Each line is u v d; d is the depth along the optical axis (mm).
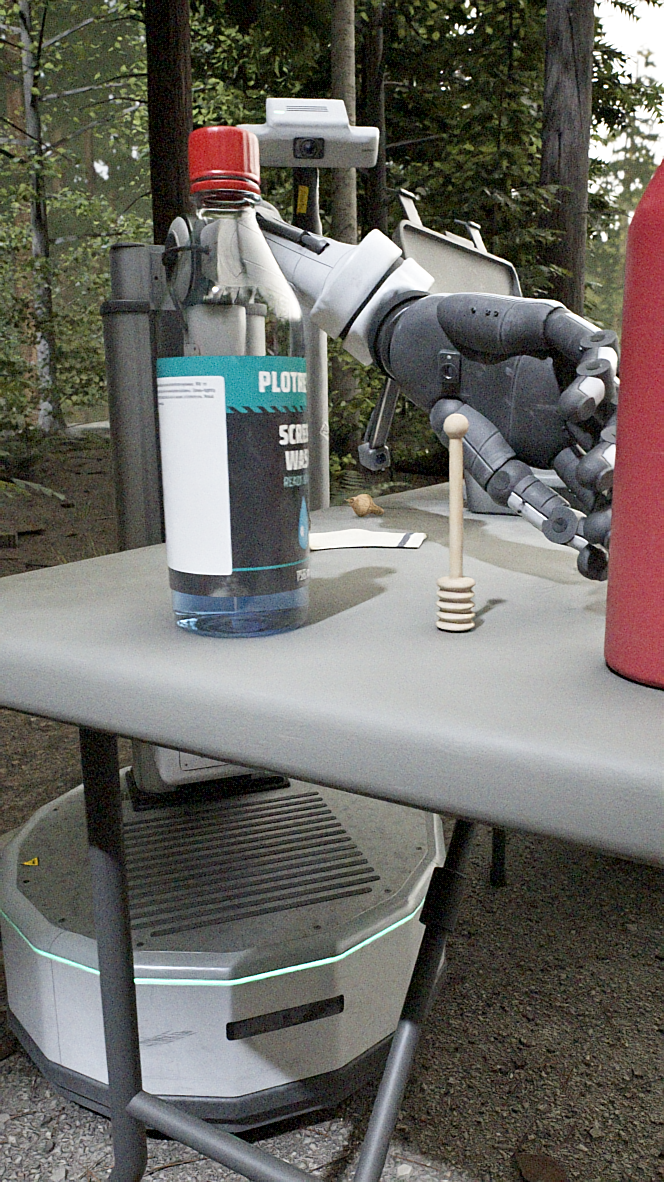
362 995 1021
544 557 656
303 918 1024
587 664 388
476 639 431
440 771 323
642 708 332
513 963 1348
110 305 1163
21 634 451
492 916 1472
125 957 607
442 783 324
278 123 1055
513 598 521
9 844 1212
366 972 1020
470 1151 1011
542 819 306
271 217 843
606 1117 1056
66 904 1059
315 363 1186
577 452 537
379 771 337
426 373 581
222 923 1016
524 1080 1116
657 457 335
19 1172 986
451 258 1028
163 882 1103
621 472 355
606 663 390
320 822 1259
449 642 427
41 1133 1043
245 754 370
